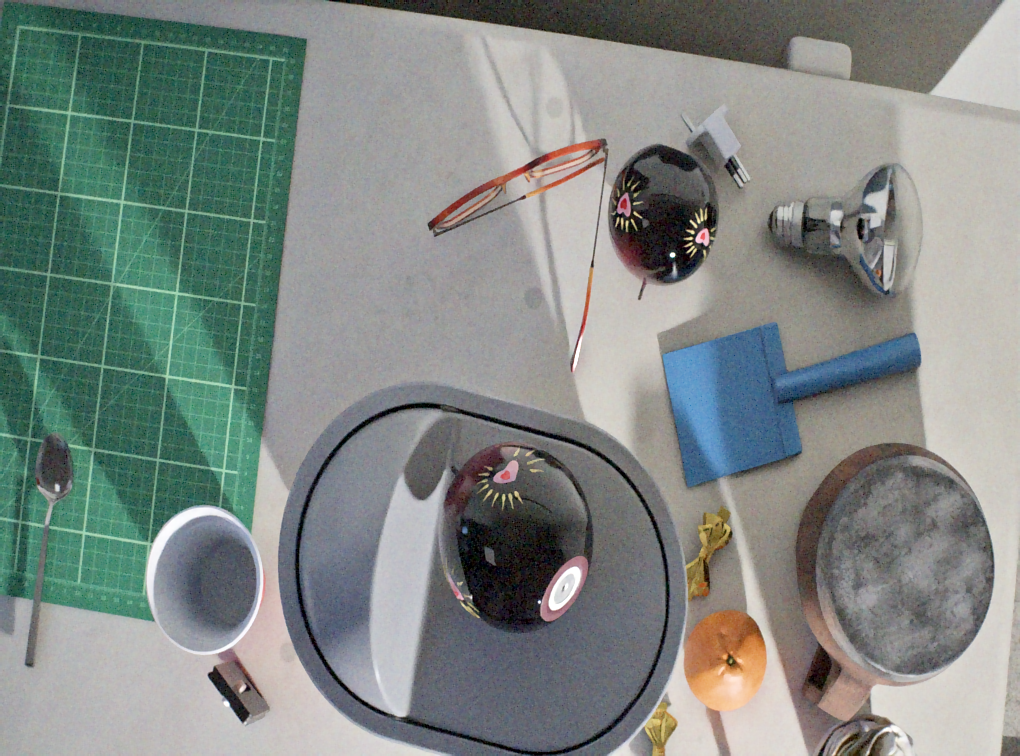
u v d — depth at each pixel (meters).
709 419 1.222
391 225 1.238
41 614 1.215
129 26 1.246
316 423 1.226
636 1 1.513
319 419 1.226
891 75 1.594
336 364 1.230
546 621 0.868
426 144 1.242
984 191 1.241
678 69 1.247
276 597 1.216
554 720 0.913
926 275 1.236
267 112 1.241
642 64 1.247
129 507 1.218
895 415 1.228
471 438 0.925
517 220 1.238
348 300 1.233
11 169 1.237
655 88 1.246
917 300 1.234
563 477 0.865
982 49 1.482
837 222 1.195
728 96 1.246
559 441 0.926
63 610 1.215
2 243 1.233
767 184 1.241
